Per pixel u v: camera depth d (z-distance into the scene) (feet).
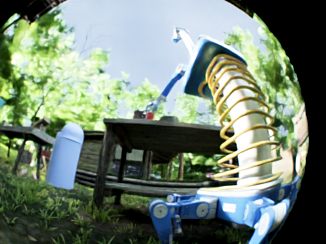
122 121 2.761
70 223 1.477
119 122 2.764
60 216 1.548
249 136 0.826
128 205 3.872
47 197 2.399
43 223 1.074
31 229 0.744
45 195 2.490
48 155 9.547
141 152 14.923
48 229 0.986
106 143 2.668
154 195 6.719
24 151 7.898
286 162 2.884
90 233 1.299
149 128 2.853
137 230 1.787
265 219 0.173
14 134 4.608
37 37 21.383
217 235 1.157
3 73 16.243
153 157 33.939
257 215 0.311
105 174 2.476
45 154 9.593
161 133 3.031
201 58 1.354
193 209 0.896
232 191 0.796
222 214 0.758
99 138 16.611
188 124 2.543
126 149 4.165
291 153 2.334
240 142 0.956
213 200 0.906
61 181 4.444
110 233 1.505
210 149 3.746
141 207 3.896
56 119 62.573
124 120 2.765
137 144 4.157
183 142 3.433
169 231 0.821
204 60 1.365
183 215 0.879
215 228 1.534
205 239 1.187
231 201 0.709
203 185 3.296
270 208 0.183
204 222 1.975
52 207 1.876
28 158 8.201
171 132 2.898
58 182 4.345
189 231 1.661
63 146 4.911
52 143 4.787
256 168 0.675
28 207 1.291
